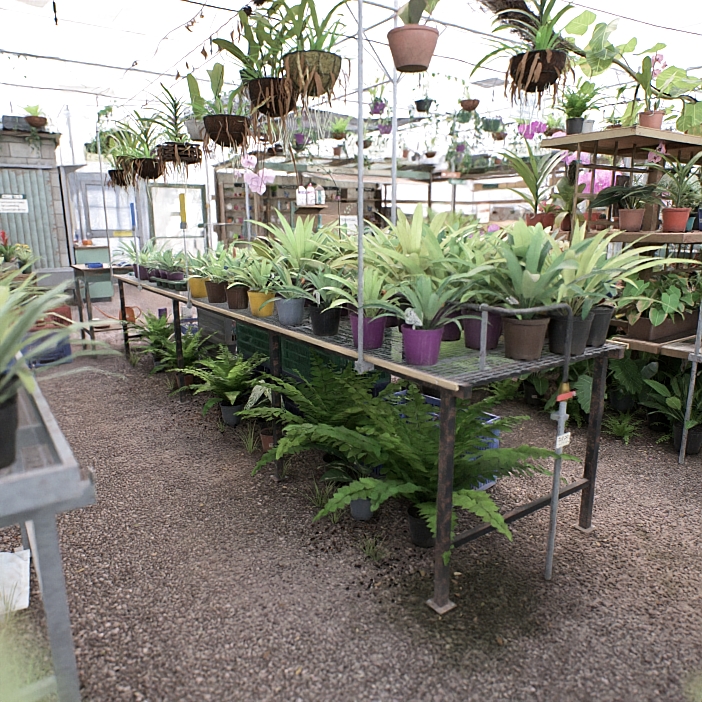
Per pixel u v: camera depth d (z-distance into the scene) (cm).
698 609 182.1
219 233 1253.1
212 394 413.5
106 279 515.7
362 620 177.9
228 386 344.3
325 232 295.4
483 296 196.7
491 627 174.4
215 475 280.7
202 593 191.3
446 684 153.1
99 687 152.4
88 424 353.0
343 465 248.0
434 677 155.5
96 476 280.3
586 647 165.8
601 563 206.4
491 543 220.0
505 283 191.6
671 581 195.9
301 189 555.5
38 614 181.4
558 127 835.4
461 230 215.8
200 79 814.6
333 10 187.9
